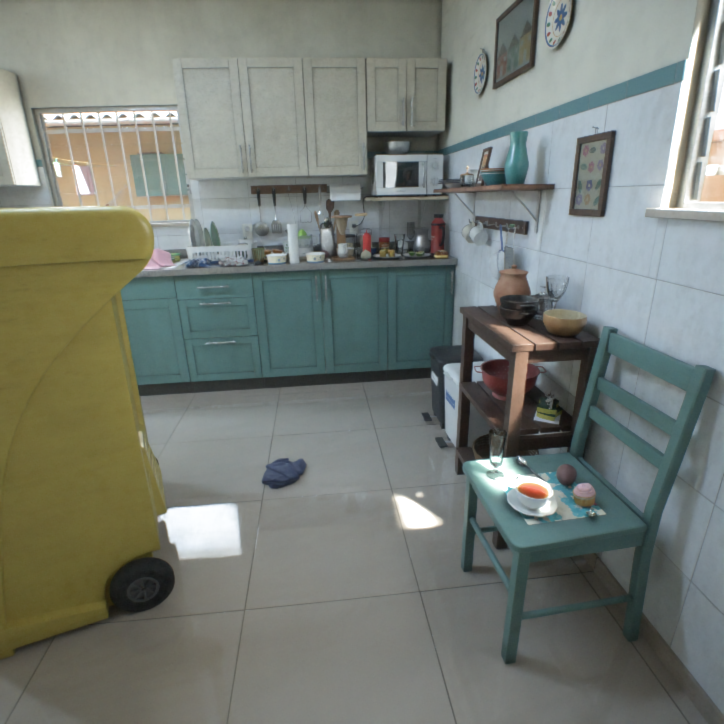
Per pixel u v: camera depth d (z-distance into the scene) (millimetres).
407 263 3024
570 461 1522
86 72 2975
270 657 1361
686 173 1194
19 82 2949
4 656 1345
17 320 1128
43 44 2893
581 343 1506
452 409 2382
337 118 2958
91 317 1203
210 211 3353
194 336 3072
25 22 2841
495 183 2022
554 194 1785
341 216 2966
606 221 1475
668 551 1279
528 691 1246
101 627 1463
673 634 1272
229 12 2953
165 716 1201
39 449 1255
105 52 2949
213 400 3145
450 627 1445
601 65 1452
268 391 3272
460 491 2117
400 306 3169
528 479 1338
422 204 3505
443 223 3136
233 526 1922
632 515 1257
